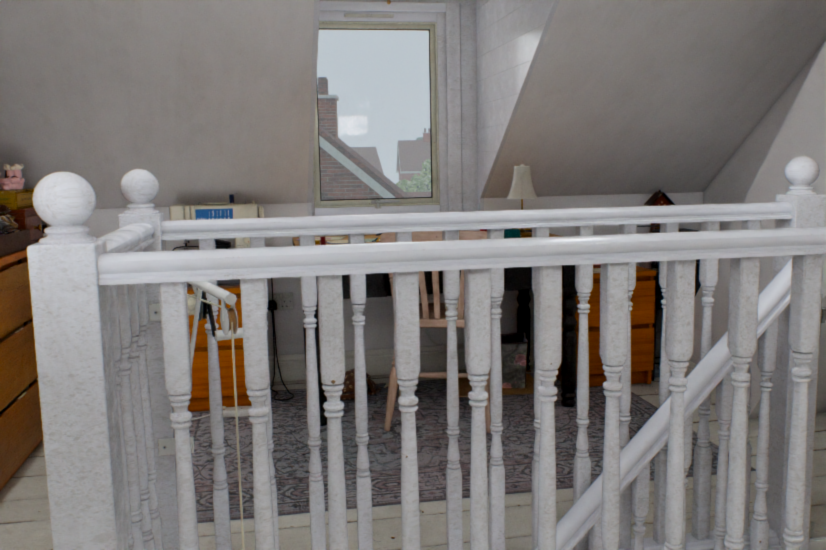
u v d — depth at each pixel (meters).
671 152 3.959
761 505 2.168
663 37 3.213
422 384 3.926
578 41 3.175
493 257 1.264
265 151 3.563
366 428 2.021
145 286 1.762
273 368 4.032
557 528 2.081
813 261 1.376
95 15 2.770
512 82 3.504
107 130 3.311
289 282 4.008
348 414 3.479
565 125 3.658
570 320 3.464
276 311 4.015
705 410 2.183
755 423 3.274
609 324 1.324
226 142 3.474
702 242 1.319
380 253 1.227
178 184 3.705
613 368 1.338
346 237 3.859
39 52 2.889
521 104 3.485
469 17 4.043
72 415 1.163
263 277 1.199
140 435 1.676
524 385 3.802
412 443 1.297
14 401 2.954
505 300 4.221
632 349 3.789
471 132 4.122
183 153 3.506
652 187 4.234
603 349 1.345
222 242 3.663
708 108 3.672
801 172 2.117
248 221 1.887
